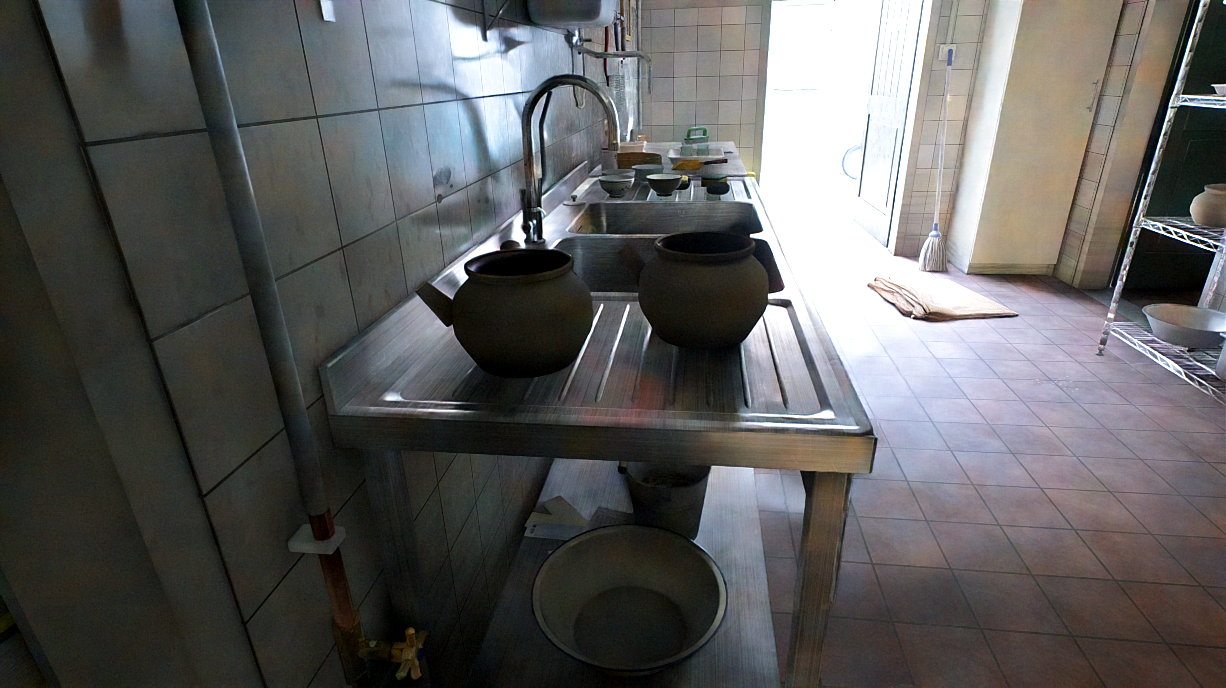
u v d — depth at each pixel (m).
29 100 0.420
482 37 1.254
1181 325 2.735
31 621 0.575
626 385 0.811
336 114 0.760
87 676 0.596
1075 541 1.793
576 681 1.190
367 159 0.834
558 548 1.363
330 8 0.732
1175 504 1.930
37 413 0.478
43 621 0.573
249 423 0.626
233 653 0.621
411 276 0.971
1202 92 3.313
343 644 0.735
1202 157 3.420
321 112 0.730
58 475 0.500
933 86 4.064
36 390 0.469
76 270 0.454
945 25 3.927
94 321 0.469
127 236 0.487
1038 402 2.527
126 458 0.498
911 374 2.783
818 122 7.756
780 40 7.465
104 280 0.476
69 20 0.438
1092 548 1.765
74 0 0.442
